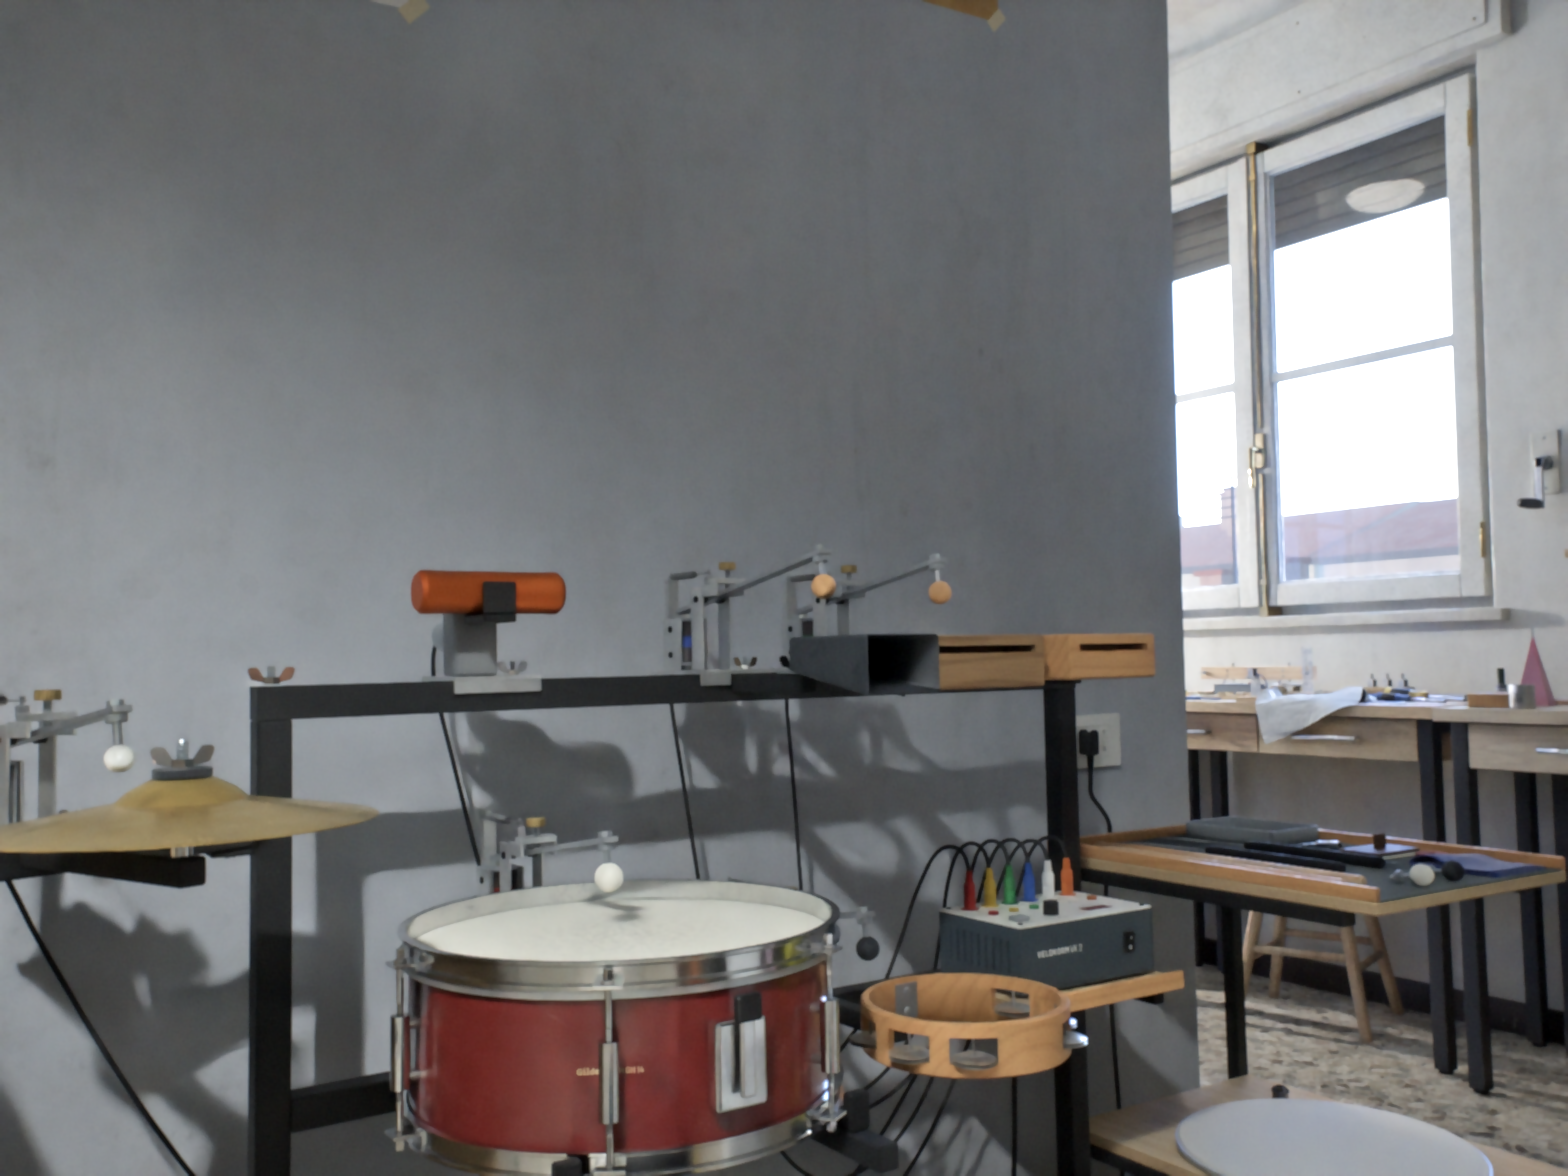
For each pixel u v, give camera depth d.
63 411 1.313
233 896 1.376
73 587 1.311
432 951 1.036
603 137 1.641
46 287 1.311
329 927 1.425
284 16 1.444
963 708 1.909
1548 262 3.301
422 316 1.509
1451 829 3.485
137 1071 1.323
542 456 1.579
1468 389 3.486
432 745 1.493
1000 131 1.996
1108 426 2.092
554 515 1.583
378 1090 1.253
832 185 1.825
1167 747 2.132
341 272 1.462
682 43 1.707
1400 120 3.650
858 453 1.829
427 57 1.526
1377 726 3.159
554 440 1.588
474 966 1.013
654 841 1.635
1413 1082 2.978
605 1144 0.988
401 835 1.470
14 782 1.108
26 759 1.284
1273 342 3.980
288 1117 1.210
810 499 1.782
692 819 1.665
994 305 1.975
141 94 1.365
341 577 1.447
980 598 1.935
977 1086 1.891
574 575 1.594
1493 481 3.402
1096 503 2.071
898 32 1.899
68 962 1.295
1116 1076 1.983
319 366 1.445
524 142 1.585
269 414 1.415
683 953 1.089
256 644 1.398
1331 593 3.801
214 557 1.380
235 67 1.414
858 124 1.853
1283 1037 3.324
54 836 0.847
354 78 1.480
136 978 1.326
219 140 1.402
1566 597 3.257
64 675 1.303
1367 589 3.711
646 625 1.642
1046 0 2.058
